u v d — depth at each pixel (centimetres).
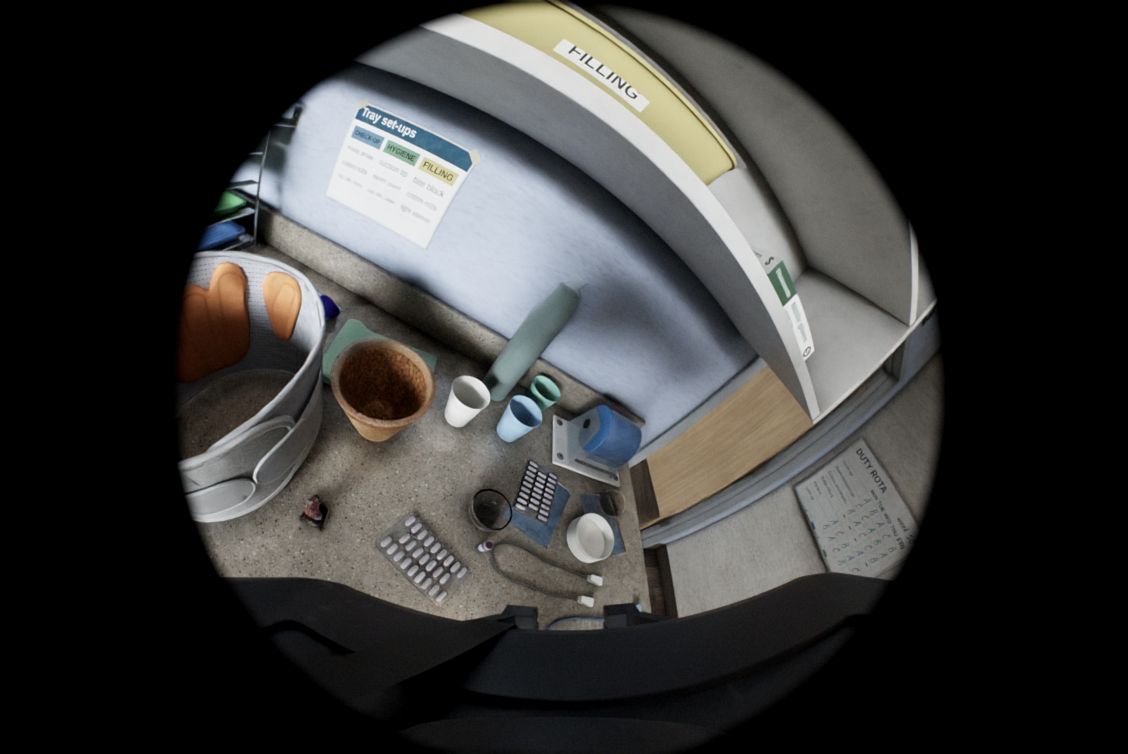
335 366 25.3
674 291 51.8
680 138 14.4
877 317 25.1
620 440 55.5
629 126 12.0
